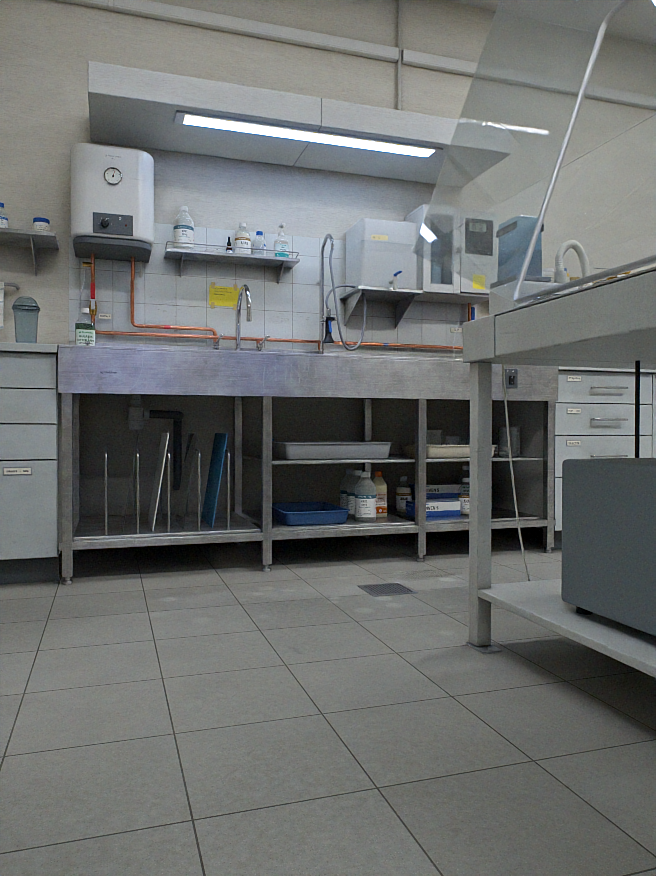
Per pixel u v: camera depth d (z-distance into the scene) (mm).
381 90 3668
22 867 903
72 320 3198
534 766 1176
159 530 2738
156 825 999
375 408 3678
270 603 2262
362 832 983
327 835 975
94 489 3238
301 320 3543
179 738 1279
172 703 1441
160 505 3096
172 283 3338
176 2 3329
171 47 3325
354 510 3093
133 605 2233
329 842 959
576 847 949
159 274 3318
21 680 1570
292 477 3539
